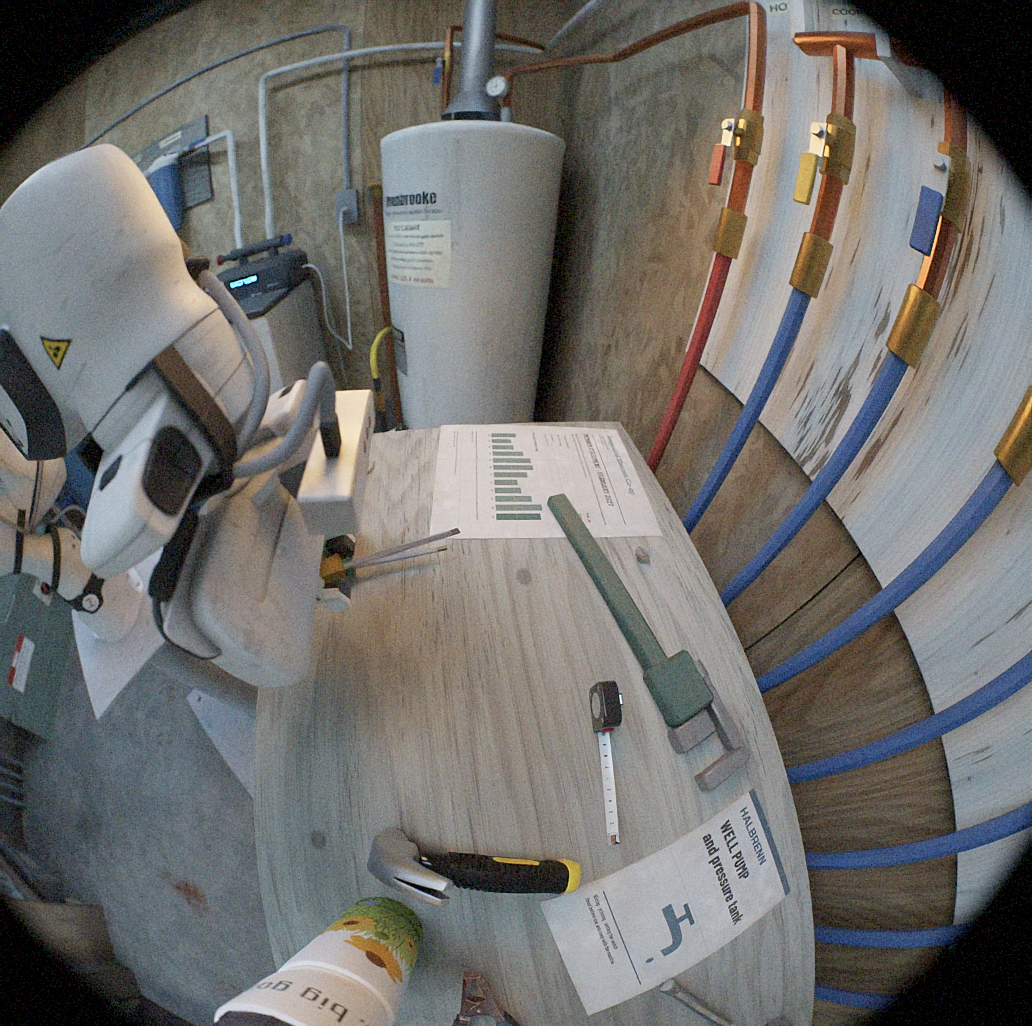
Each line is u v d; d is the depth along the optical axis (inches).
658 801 8.81
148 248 2.54
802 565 12.73
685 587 14.42
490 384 36.67
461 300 29.19
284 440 4.96
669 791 9.00
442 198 21.87
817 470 10.98
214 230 28.87
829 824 7.72
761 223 9.91
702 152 11.39
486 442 20.05
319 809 8.18
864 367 7.66
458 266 26.66
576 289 34.57
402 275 28.74
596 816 8.64
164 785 26.57
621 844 7.93
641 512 17.15
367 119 23.80
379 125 24.91
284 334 32.16
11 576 22.24
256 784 8.25
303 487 5.45
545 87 22.73
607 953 5.11
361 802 8.58
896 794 4.94
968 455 3.98
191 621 4.29
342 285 41.76
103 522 2.93
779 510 14.11
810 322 9.60
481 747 10.17
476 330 31.64
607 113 17.53
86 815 16.09
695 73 7.44
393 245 27.04
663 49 7.63
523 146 18.87
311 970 2.17
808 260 7.15
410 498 17.06
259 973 11.58
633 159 17.65
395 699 11.02
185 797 26.67
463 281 27.77
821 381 9.92
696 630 13.06
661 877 6.85
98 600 14.61
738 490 17.01
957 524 4.00
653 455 21.03
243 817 27.62
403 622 12.94
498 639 12.73
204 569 4.58
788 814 7.52
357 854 7.38
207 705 36.04
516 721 10.79
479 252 25.78
